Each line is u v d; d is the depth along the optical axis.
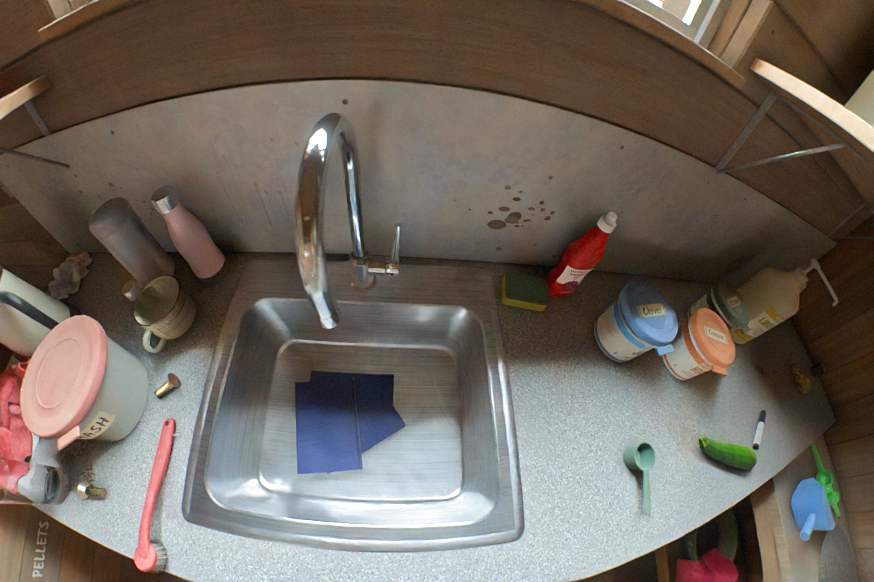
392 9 0.230
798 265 0.602
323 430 0.507
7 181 0.256
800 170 0.315
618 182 0.422
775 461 0.373
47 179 0.295
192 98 0.275
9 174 0.247
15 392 0.247
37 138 0.229
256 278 0.522
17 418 0.232
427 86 0.308
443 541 0.316
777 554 0.299
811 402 0.471
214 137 0.333
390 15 0.235
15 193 0.286
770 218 0.441
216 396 0.386
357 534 0.311
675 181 0.404
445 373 0.638
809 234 0.464
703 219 0.475
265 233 0.514
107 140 0.284
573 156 0.388
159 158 0.339
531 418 0.434
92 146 0.282
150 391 0.365
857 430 0.339
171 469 0.307
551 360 0.498
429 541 0.315
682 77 0.254
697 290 0.670
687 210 0.459
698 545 0.667
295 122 0.336
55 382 0.219
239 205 0.449
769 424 0.432
